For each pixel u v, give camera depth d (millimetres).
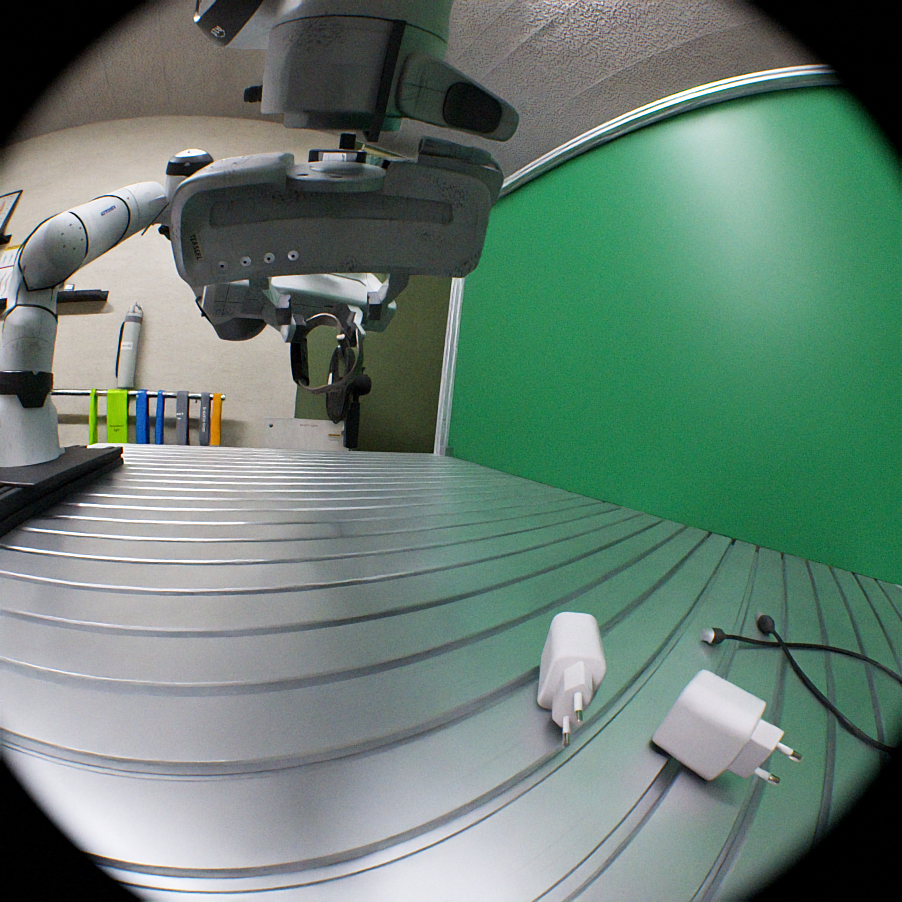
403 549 349
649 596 277
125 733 53
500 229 998
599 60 645
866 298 159
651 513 577
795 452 323
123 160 692
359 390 1541
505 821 67
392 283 198
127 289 1022
